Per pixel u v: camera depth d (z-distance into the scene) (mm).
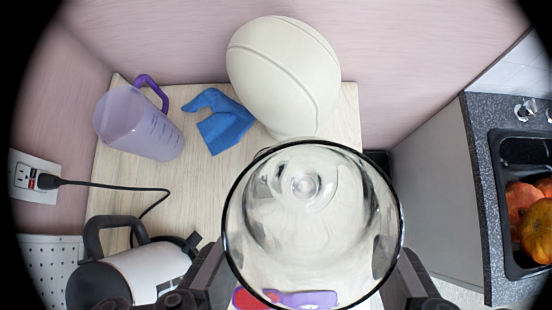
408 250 97
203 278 79
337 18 417
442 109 742
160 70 561
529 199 622
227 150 570
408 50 491
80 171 464
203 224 532
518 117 592
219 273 84
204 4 384
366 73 579
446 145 726
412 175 955
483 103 608
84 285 296
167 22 417
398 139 1036
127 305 65
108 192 527
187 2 378
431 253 800
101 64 512
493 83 570
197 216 536
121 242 525
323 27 439
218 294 82
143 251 399
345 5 388
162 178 558
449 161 711
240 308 477
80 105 459
